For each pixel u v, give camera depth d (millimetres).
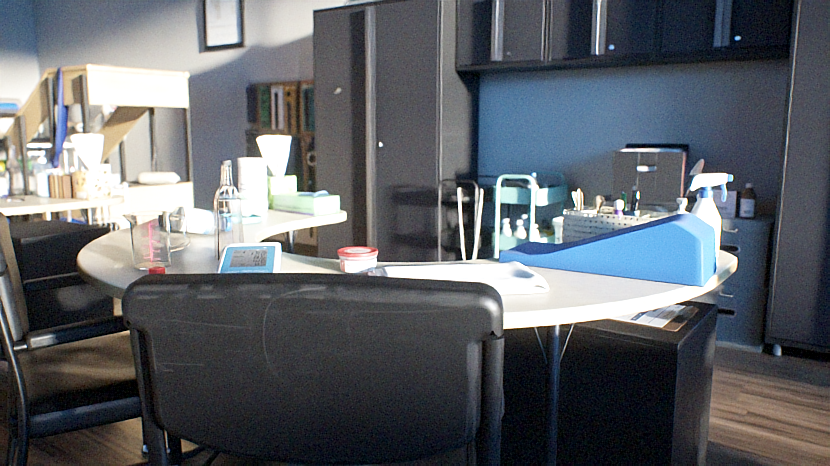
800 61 2851
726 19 3109
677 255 1367
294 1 5212
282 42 5346
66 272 2784
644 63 3543
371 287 936
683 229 1356
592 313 1209
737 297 3159
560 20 3617
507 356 1616
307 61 5208
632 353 1428
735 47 3127
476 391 961
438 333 934
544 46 3690
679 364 1388
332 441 998
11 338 1342
